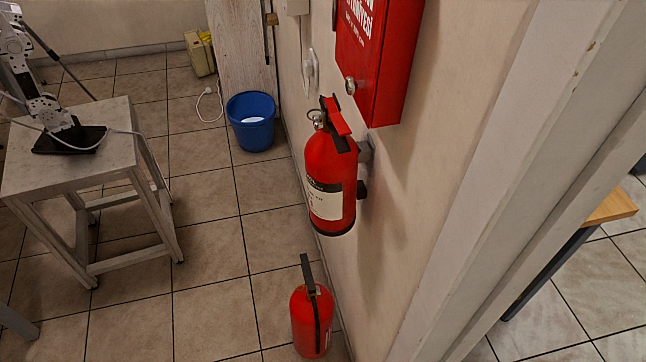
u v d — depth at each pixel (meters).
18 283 1.773
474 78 0.444
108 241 1.914
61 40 2.673
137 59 2.843
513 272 0.574
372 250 0.989
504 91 0.380
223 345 1.616
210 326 1.663
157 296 1.742
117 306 1.712
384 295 0.958
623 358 1.601
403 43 0.554
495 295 0.631
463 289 0.602
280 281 1.793
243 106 2.284
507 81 0.373
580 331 1.667
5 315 1.448
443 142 0.539
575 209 0.461
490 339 1.642
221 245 1.905
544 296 1.762
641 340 1.647
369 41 0.578
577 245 1.235
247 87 2.258
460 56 0.462
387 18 0.520
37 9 2.502
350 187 0.857
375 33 0.550
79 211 1.848
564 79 0.309
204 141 2.338
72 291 1.752
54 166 1.334
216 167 2.213
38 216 1.387
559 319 1.698
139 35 2.774
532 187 0.424
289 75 1.828
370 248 1.004
